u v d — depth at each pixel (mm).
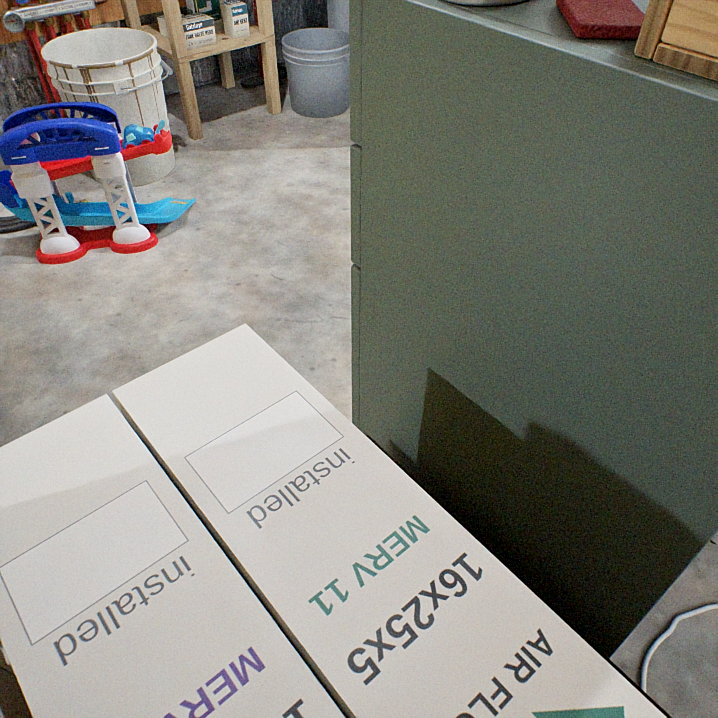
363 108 495
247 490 358
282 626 317
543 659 292
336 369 1296
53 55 1696
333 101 2158
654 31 318
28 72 1957
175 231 1666
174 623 303
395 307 596
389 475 366
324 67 2059
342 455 376
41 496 354
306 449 379
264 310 1432
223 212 1737
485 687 283
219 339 450
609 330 407
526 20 378
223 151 2004
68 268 1544
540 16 384
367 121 499
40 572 321
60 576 320
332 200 1788
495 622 304
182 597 312
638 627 915
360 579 320
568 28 367
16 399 1230
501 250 449
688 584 963
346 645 296
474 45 385
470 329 521
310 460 374
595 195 367
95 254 1587
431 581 319
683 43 311
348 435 387
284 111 2233
